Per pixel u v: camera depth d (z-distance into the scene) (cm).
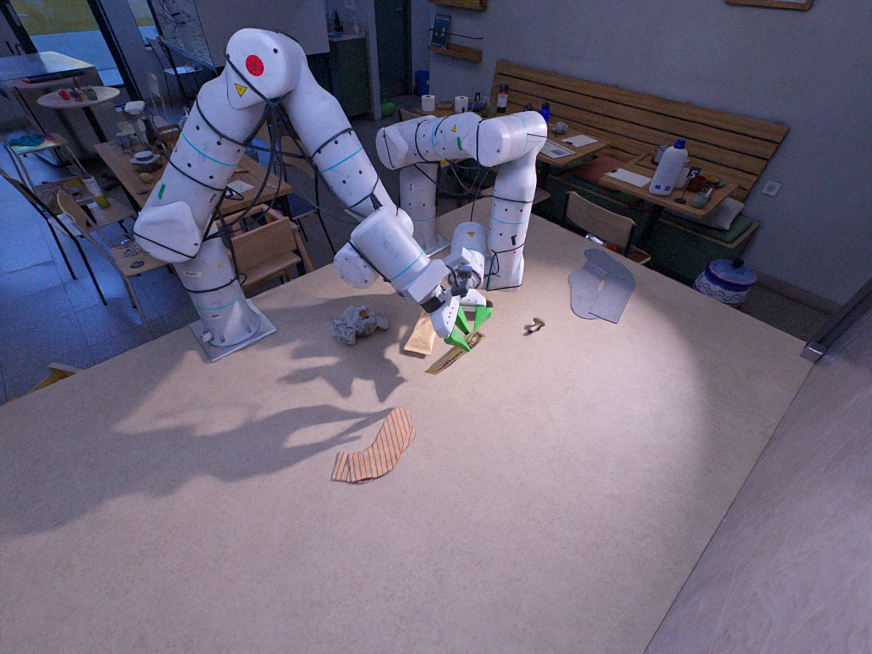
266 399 100.5
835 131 225.6
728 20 237.0
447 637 66.8
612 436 94.2
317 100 76.1
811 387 94.8
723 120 257.3
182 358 109.8
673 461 89.9
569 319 123.0
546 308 126.6
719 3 236.5
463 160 351.1
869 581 31.8
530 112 95.8
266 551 75.7
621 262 145.2
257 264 192.1
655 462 89.7
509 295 130.9
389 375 106.4
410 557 75.3
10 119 397.4
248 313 113.6
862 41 204.2
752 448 92.5
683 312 126.0
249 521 79.5
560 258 146.5
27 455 88.9
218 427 94.6
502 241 109.0
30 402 98.9
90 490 83.5
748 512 70.0
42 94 353.7
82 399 99.7
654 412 99.2
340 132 78.3
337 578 72.7
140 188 219.5
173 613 68.6
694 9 245.9
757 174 254.7
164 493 83.3
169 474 86.2
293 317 122.1
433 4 381.8
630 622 68.6
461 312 93.7
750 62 238.3
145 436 92.7
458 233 113.2
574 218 214.3
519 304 127.8
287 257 209.4
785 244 266.1
